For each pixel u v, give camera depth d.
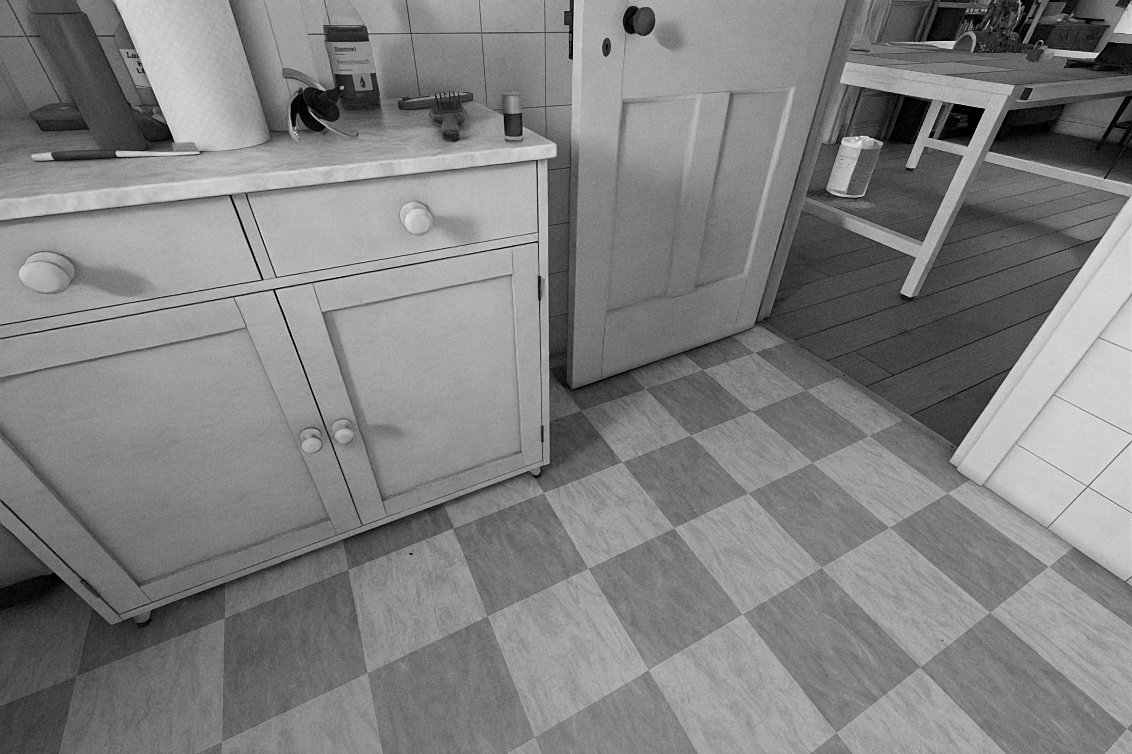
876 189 3.287
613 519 1.193
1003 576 1.100
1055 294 2.167
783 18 1.219
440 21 1.052
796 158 1.502
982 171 3.689
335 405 0.881
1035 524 1.212
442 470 1.101
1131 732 0.870
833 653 0.963
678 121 1.242
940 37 3.916
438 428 1.030
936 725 0.872
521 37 1.139
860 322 1.941
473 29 1.087
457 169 0.758
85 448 0.737
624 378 1.625
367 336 0.847
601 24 1.014
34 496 0.733
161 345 0.709
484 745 0.832
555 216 1.429
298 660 0.929
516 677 0.915
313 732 0.841
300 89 0.754
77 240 0.598
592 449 1.372
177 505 0.854
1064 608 1.046
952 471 1.341
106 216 0.598
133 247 0.627
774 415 1.501
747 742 0.845
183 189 0.609
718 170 1.392
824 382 1.635
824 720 0.873
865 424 1.479
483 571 1.079
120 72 0.877
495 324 0.955
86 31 0.615
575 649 0.957
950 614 1.029
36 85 0.840
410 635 0.970
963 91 1.724
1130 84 1.876
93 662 0.918
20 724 0.840
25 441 0.696
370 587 1.044
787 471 1.326
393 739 0.836
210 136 0.702
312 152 0.720
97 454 0.749
